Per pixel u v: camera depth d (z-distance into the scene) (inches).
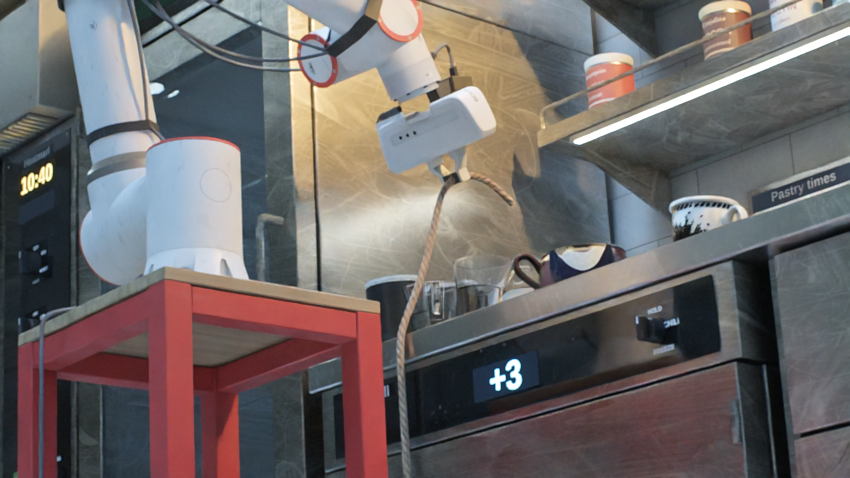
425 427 100.99
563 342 94.31
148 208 91.55
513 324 96.93
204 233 89.90
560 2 134.24
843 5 106.65
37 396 90.28
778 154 122.73
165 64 126.51
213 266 89.29
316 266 112.98
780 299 85.77
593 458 91.40
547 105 130.38
